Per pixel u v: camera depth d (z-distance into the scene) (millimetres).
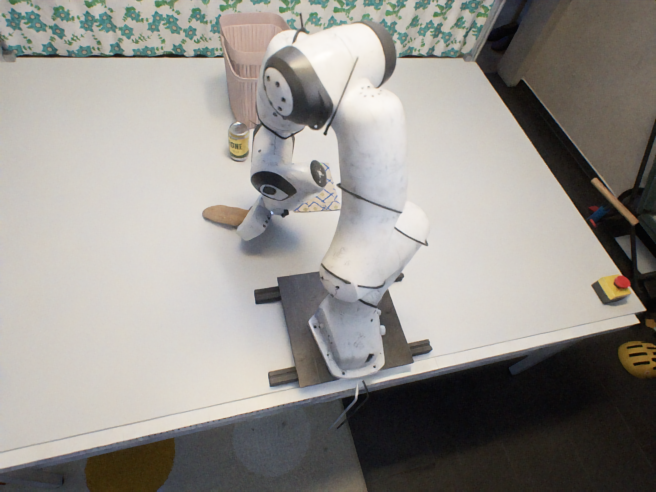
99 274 1054
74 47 1452
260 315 1066
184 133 1367
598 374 1971
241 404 945
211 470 1494
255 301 1073
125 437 872
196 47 1577
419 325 1126
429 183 1429
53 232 1096
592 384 1937
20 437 839
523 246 1344
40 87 1372
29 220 1104
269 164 931
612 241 2150
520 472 1671
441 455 1656
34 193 1151
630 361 1969
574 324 1212
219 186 1271
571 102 2815
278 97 571
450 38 1821
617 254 2134
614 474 1729
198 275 1098
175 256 1117
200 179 1274
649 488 1721
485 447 1701
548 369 1942
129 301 1029
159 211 1186
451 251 1283
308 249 1200
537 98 3074
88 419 876
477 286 1228
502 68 3221
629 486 1712
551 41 2896
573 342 1522
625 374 1995
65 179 1192
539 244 1360
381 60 613
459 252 1286
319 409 1669
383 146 586
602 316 1244
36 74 1401
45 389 893
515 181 1509
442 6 1679
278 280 1088
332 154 1428
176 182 1252
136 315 1013
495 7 1706
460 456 1666
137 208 1180
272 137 962
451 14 1733
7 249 1050
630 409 1900
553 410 1836
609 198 1742
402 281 1194
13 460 819
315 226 1249
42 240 1079
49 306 990
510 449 1714
